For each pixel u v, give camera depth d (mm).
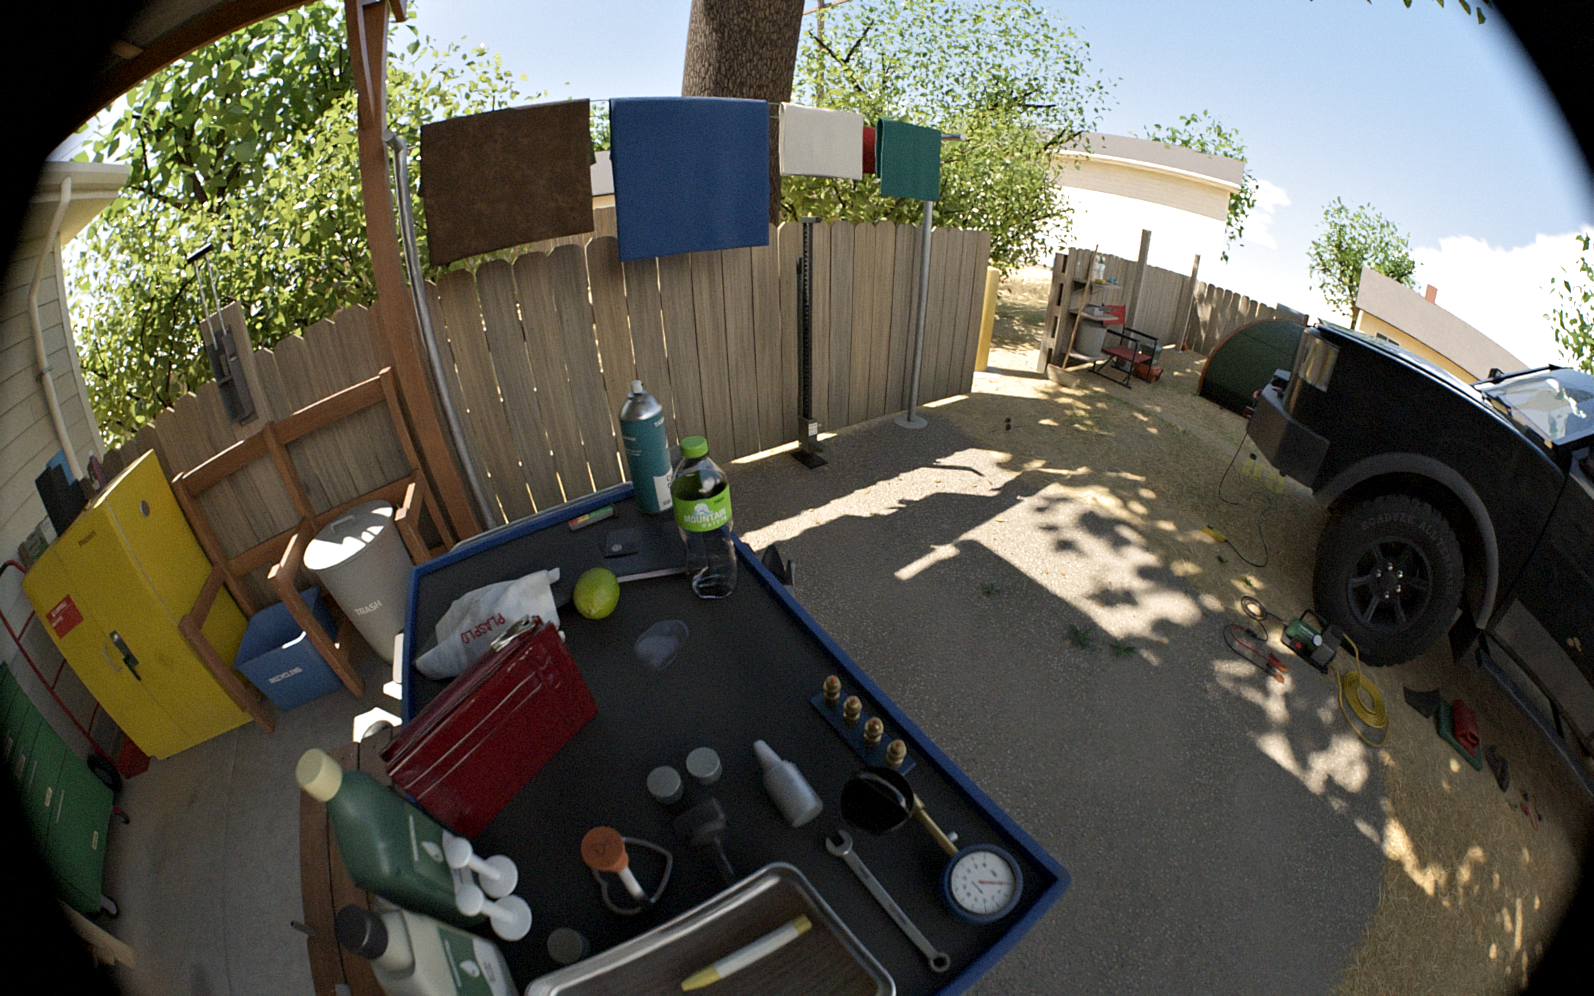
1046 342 3847
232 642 898
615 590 540
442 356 1389
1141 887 802
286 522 1138
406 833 208
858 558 1895
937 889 307
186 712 613
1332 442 1198
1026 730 1248
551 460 1875
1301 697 1153
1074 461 2604
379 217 887
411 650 468
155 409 1100
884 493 2276
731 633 538
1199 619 1546
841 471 2440
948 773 385
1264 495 2359
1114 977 627
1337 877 576
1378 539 1086
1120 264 3887
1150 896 775
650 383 1990
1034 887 297
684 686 476
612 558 616
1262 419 1593
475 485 1597
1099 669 1405
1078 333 3793
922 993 235
